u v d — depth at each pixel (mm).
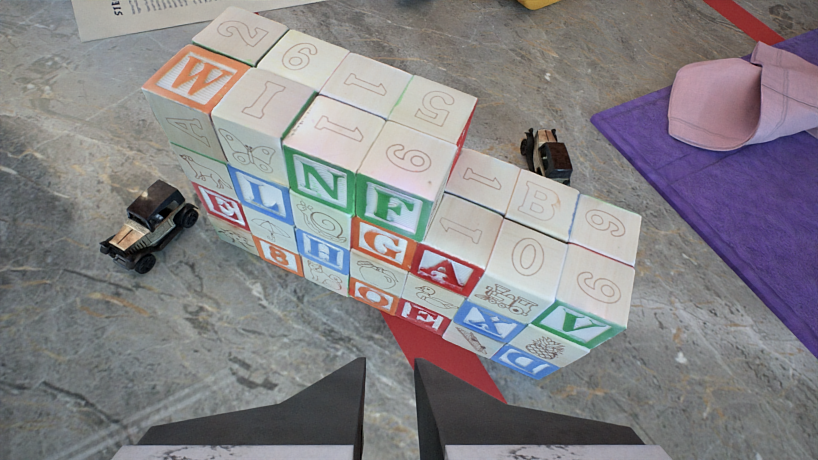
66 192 277
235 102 167
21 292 243
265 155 173
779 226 326
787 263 310
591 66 403
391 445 226
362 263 218
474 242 186
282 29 194
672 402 254
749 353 276
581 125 362
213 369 235
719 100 374
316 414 86
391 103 178
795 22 483
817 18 493
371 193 169
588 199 205
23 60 328
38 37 341
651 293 289
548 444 78
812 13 497
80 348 232
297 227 215
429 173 163
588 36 425
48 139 295
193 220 275
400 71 188
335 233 202
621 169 342
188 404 225
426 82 187
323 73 182
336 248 218
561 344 204
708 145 353
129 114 314
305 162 166
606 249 192
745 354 275
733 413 255
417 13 412
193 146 190
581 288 180
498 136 345
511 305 193
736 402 259
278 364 240
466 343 248
